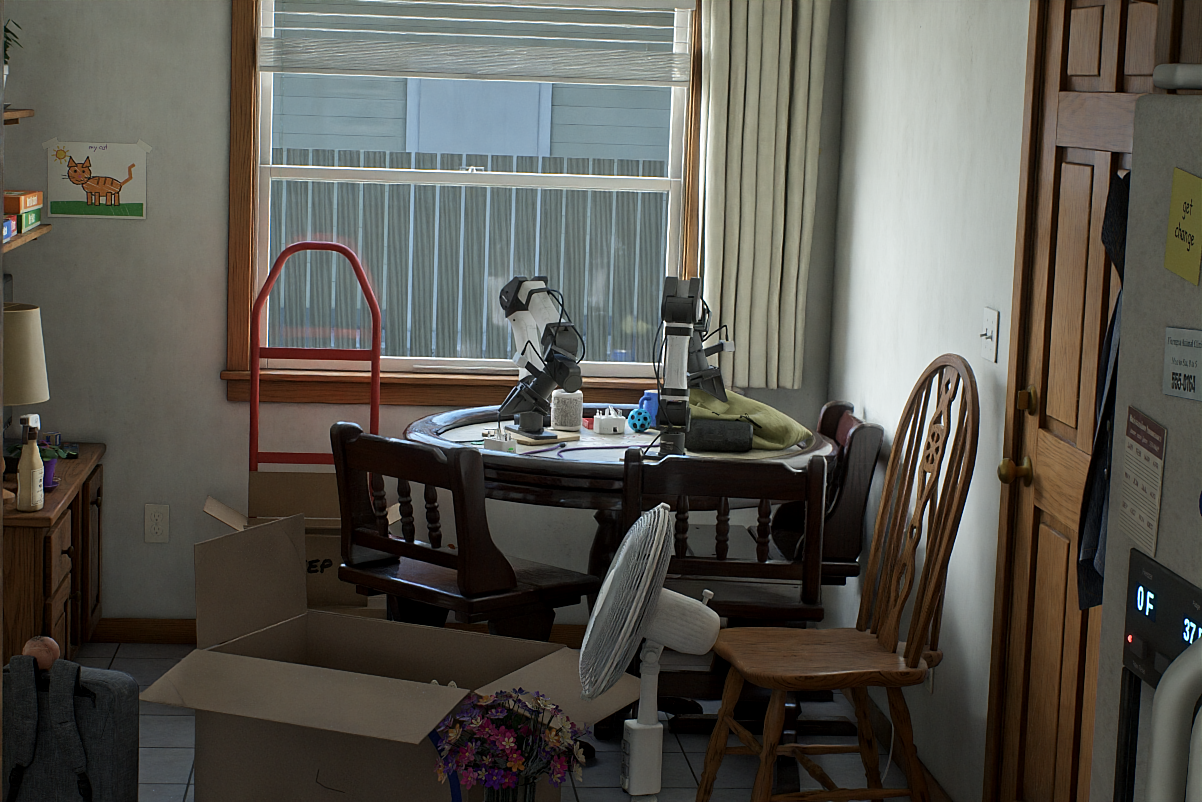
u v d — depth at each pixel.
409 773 5.070
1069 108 4.730
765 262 6.945
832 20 6.992
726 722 5.469
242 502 7.030
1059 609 4.736
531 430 6.334
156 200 6.885
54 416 6.944
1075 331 4.671
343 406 7.018
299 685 5.056
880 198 6.458
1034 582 4.944
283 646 5.596
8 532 5.800
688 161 7.011
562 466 5.777
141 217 6.881
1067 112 4.743
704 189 7.000
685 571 5.692
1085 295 4.627
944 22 5.775
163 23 6.817
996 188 5.257
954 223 5.630
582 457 6.079
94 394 6.946
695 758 6.056
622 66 6.918
